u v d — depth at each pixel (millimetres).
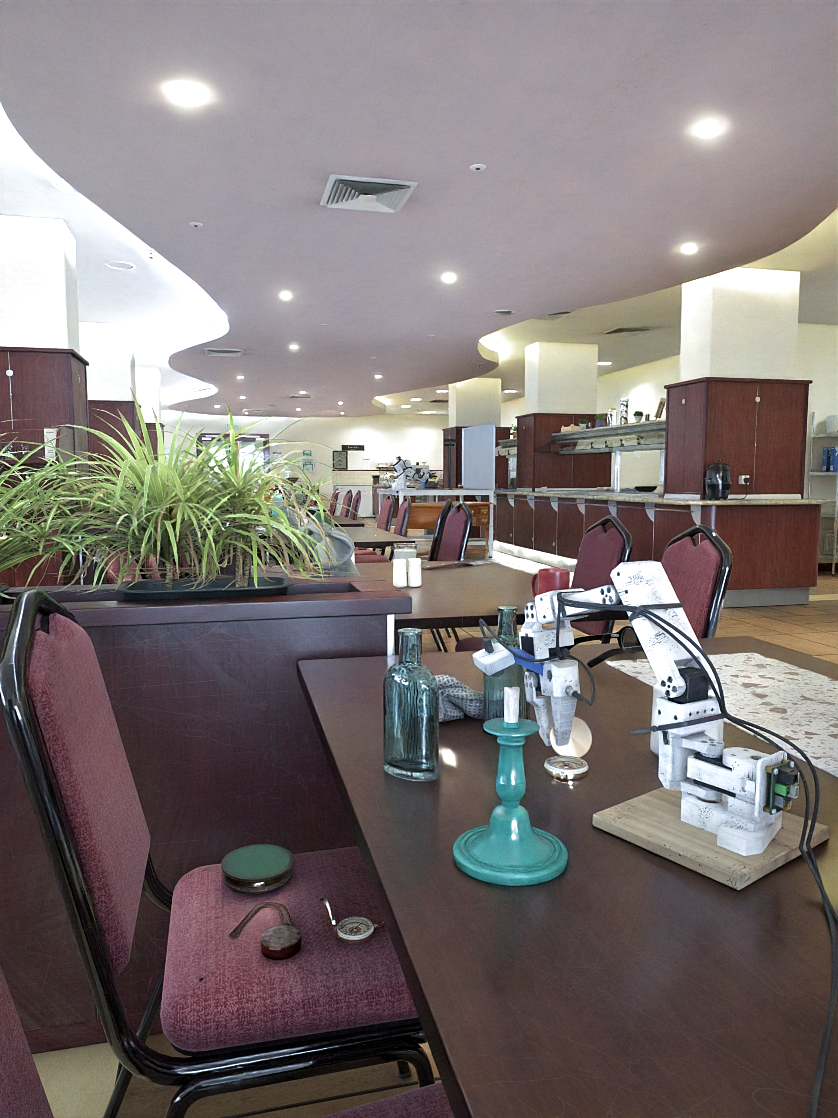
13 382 5184
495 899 634
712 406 6416
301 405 16623
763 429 6549
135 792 1197
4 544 1539
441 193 4188
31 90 3070
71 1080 1431
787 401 6576
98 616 1388
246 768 1507
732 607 6576
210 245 5127
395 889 649
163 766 1470
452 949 567
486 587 2419
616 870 680
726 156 3706
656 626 771
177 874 1496
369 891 1169
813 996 515
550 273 5838
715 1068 452
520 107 3213
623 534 2800
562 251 5268
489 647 908
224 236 4935
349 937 1039
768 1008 504
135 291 7254
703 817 730
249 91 3079
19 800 1416
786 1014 498
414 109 3230
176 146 3591
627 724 1081
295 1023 951
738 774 705
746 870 654
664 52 2797
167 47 2763
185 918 1118
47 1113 646
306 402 15953
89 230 5458
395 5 2517
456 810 803
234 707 1490
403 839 738
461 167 3836
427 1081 973
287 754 1523
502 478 13595
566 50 2784
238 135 3475
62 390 5259
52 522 1593
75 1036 1510
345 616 1496
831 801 824
